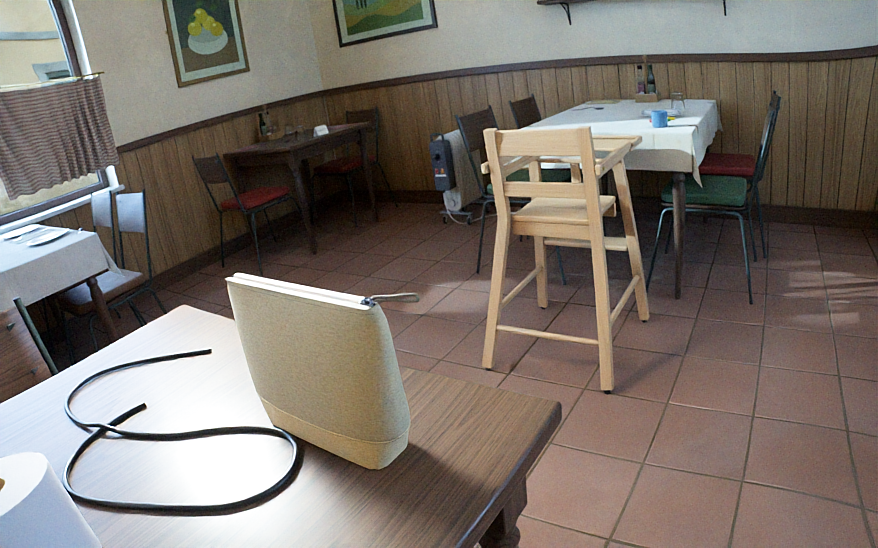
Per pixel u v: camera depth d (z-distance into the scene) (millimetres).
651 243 2893
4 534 333
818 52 2386
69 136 2689
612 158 1645
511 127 3694
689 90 2914
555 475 1430
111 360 812
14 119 2431
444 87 3857
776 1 2420
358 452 509
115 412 656
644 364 1855
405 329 2409
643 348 1953
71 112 2680
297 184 3395
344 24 4094
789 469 1222
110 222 2582
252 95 3899
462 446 530
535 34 3316
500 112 3694
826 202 2664
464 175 3655
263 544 427
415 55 3877
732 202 2039
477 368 2027
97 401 688
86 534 401
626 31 2981
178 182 3454
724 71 2744
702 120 2194
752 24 2540
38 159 2553
